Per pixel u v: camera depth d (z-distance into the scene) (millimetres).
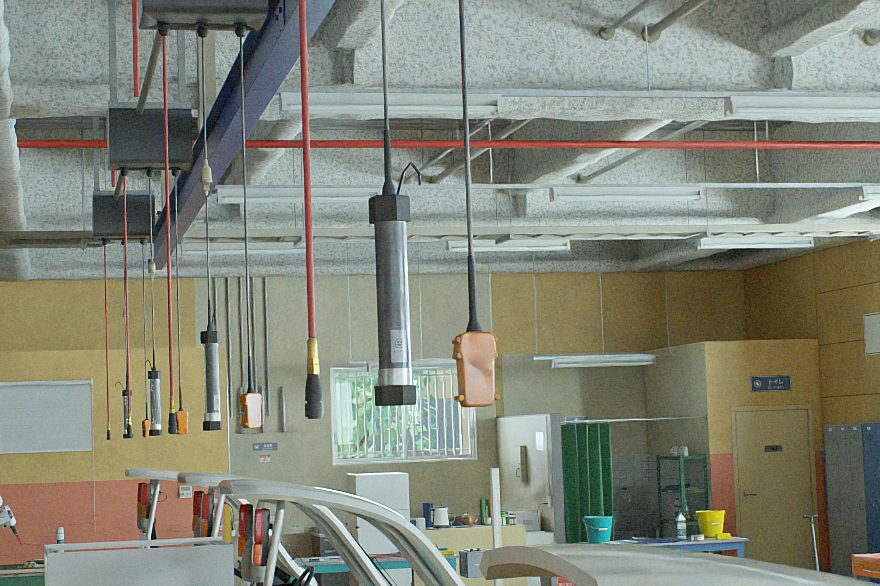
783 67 11113
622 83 10848
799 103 10250
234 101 8661
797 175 17257
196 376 17343
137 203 12855
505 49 10721
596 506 19250
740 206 17744
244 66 8176
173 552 8084
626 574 2282
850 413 19427
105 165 14946
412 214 16984
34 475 16923
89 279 20512
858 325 19199
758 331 21907
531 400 21587
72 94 9996
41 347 20360
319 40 10481
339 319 21152
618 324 21915
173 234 12702
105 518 17033
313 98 9615
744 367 19993
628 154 17523
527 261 21460
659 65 10928
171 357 6250
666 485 20531
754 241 18026
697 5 10114
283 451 20698
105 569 8005
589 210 17385
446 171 16391
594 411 21751
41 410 16981
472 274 2999
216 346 6274
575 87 10770
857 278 19203
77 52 10150
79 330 20471
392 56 10574
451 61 10635
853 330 19321
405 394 2932
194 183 11036
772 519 19920
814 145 13209
